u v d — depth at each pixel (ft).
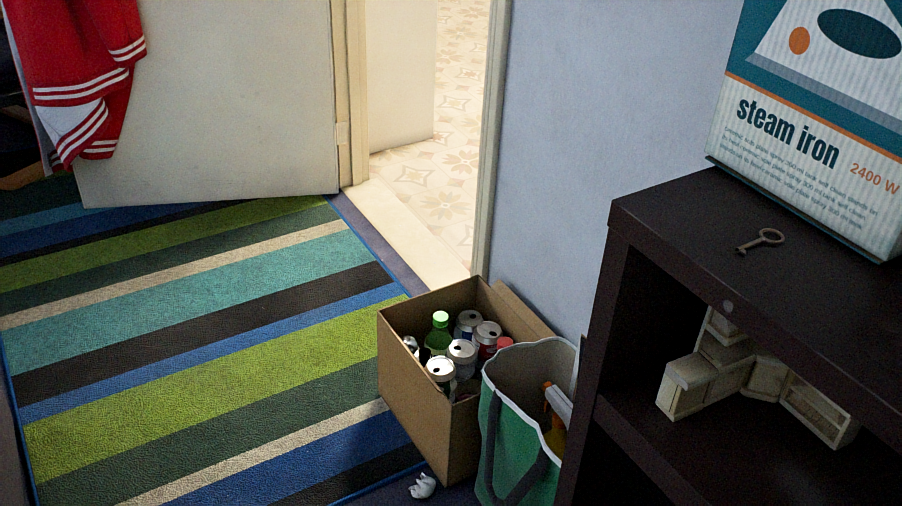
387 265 7.291
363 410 5.856
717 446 3.146
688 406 3.242
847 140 2.568
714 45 3.536
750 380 3.327
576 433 3.587
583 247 4.844
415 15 8.242
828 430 3.187
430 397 5.084
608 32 4.104
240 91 7.301
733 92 2.909
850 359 2.245
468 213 8.033
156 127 7.367
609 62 4.164
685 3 3.610
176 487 5.252
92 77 6.531
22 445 5.472
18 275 6.929
